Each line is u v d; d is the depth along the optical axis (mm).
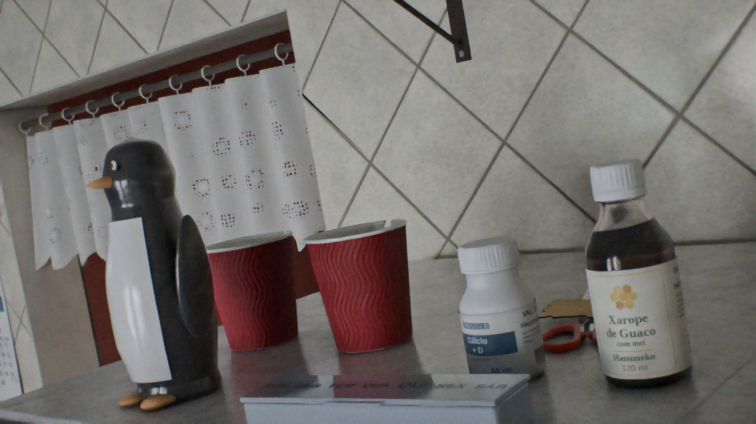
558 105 1104
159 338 698
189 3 1526
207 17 1502
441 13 1194
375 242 747
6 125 2094
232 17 1462
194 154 1727
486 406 567
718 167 989
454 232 1242
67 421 722
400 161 1283
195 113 1719
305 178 1531
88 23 1731
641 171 547
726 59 964
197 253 696
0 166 2076
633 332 538
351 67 1313
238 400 688
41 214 2121
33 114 2142
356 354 765
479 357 604
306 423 600
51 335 2133
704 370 560
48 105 2170
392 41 1256
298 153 1526
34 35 1867
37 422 752
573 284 889
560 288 881
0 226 2107
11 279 2116
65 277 2169
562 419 519
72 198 1989
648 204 1050
